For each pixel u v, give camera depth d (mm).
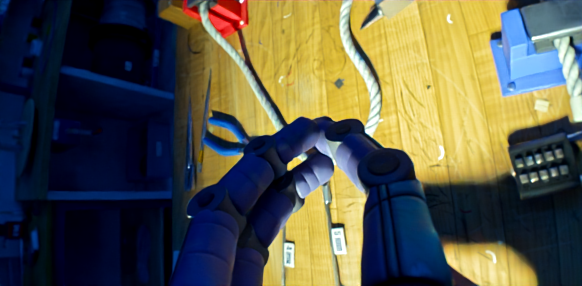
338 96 398
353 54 379
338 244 363
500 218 270
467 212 289
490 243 272
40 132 1336
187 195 568
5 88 1547
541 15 195
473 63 304
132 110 2124
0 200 1589
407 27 353
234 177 80
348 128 89
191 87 609
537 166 246
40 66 1547
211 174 533
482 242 276
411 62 345
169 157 2037
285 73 460
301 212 408
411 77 343
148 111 2173
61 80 1523
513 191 267
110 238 2074
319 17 435
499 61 282
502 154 277
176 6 571
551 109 255
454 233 293
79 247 1894
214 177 527
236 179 80
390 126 350
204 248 63
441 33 328
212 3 482
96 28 1857
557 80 248
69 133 1393
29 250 1367
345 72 396
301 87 438
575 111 188
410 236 52
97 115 2180
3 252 1524
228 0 509
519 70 250
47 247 1256
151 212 1893
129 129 2140
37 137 1367
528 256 250
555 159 238
